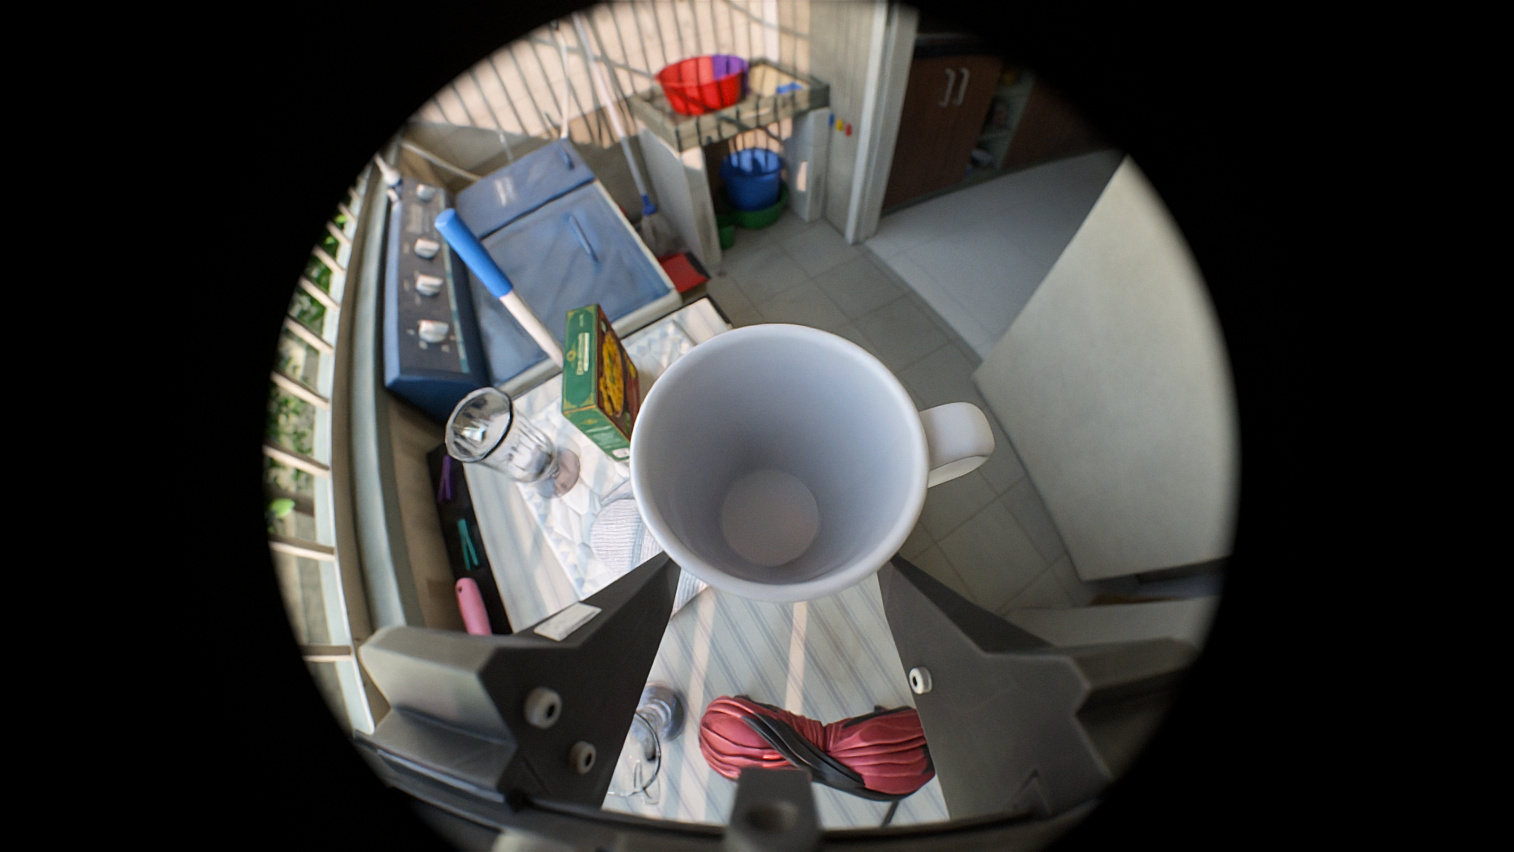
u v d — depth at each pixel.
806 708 0.354
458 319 0.588
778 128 1.504
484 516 0.448
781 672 0.368
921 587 0.091
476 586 0.407
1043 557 1.172
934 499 1.273
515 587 0.415
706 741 0.248
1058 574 1.148
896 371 1.455
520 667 0.054
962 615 0.077
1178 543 0.726
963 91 1.182
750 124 1.224
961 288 1.583
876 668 0.362
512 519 0.444
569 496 0.448
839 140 1.359
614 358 0.408
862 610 0.383
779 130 1.507
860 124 1.215
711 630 0.387
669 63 1.234
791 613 0.387
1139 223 0.593
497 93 1.021
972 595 1.155
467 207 0.783
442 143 1.054
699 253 1.659
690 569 0.093
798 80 1.274
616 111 1.320
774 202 1.697
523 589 0.413
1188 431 0.646
